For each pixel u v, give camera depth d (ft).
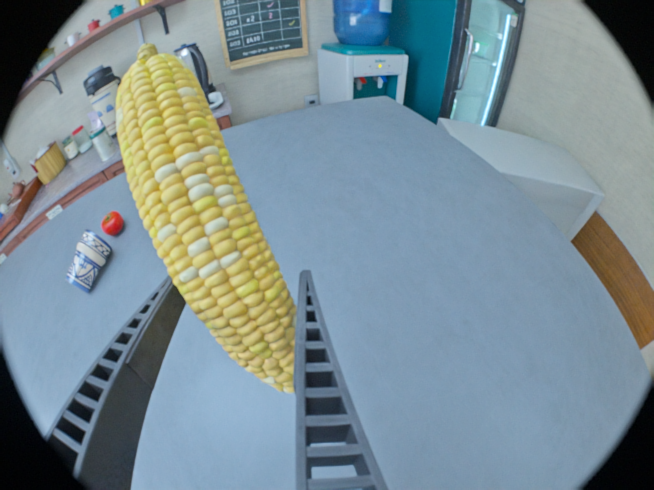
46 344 0.778
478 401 0.756
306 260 1.210
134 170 0.233
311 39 3.317
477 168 1.708
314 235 1.306
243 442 0.695
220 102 2.338
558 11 1.500
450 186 1.554
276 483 0.597
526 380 0.769
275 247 1.263
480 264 1.164
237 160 1.803
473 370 0.842
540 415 0.650
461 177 1.623
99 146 1.840
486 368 0.838
